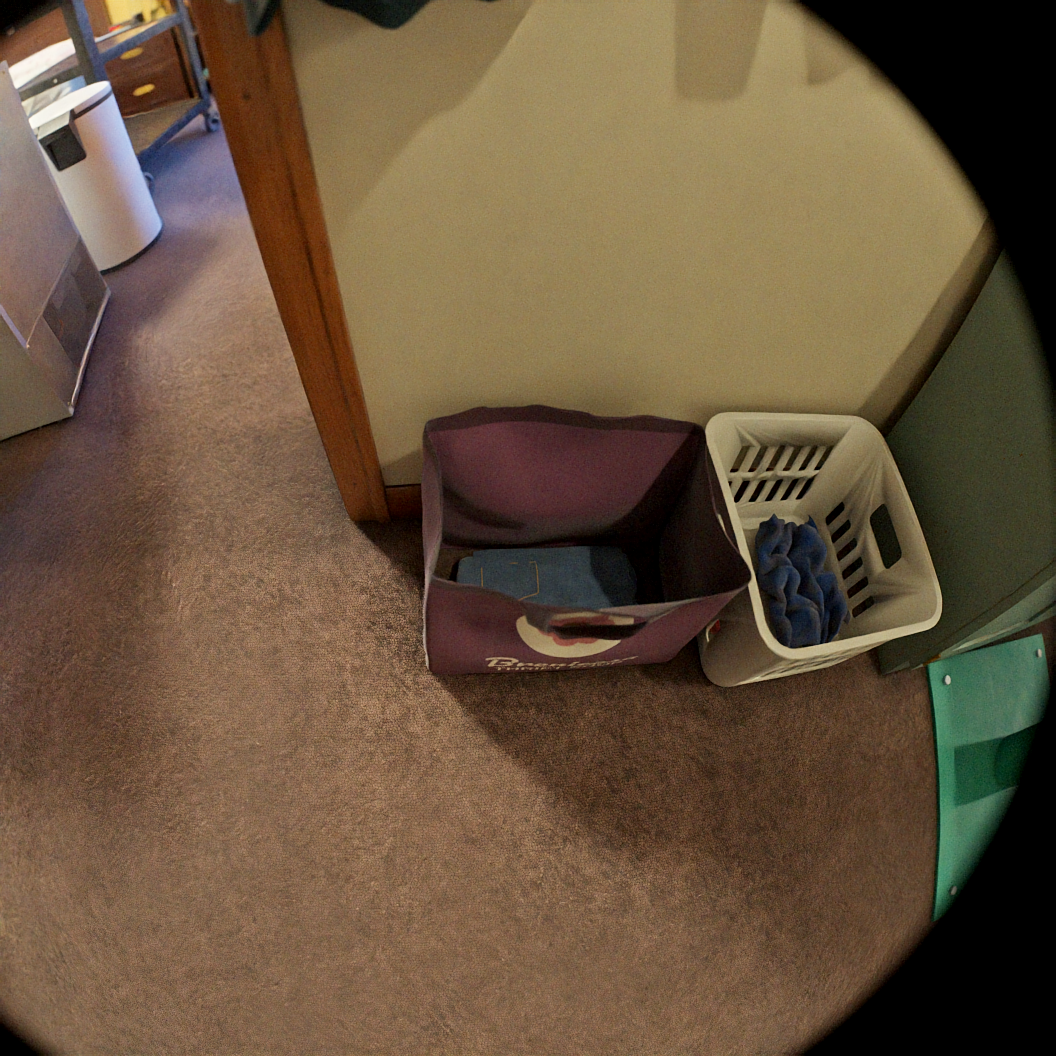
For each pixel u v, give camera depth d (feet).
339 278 1.930
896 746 2.375
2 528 3.561
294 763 2.727
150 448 3.753
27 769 2.714
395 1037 1.989
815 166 1.343
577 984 2.068
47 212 3.421
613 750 2.640
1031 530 1.385
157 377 4.090
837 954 1.845
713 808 2.427
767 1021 1.738
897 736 2.403
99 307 4.450
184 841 2.535
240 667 2.985
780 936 2.001
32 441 3.939
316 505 3.424
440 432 2.422
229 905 2.367
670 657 2.718
